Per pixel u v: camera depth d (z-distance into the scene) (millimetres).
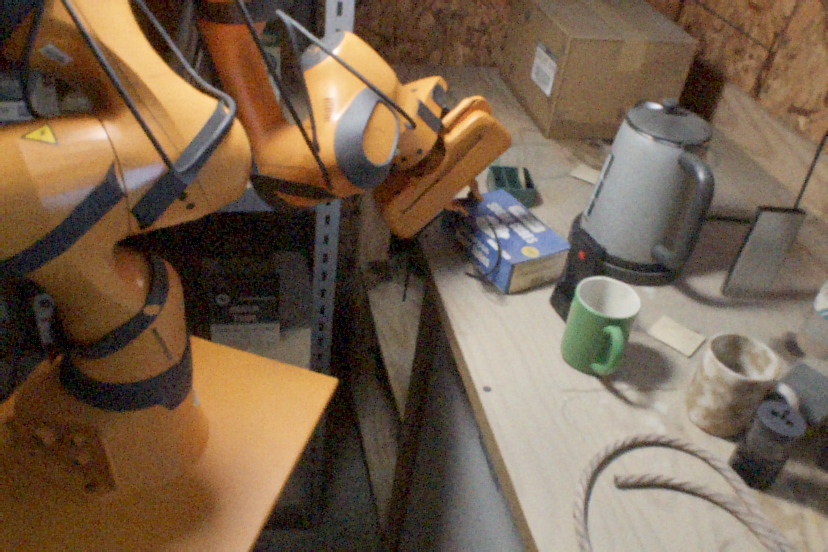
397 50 1647
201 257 1517
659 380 945
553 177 1334
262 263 1547
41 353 1396
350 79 825
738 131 1526
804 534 784
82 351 685
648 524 770
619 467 826
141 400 733
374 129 819
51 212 577
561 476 806
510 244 1051
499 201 1140
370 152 814
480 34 1665
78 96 1142
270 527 1737
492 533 967
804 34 1372
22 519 749
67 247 600
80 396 735
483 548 1004
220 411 889
